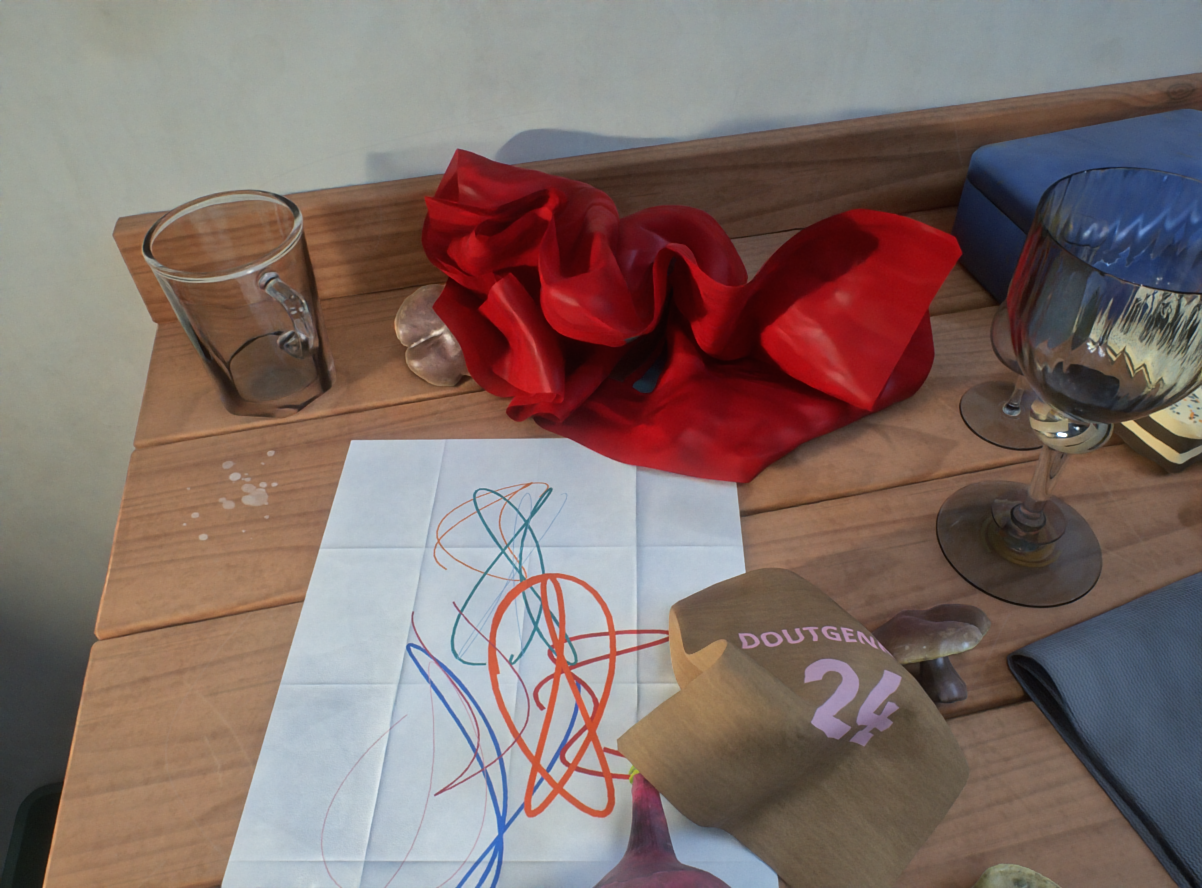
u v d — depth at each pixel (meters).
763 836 0.357
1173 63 0.649
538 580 0.448
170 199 0.558
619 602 0.438
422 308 0.533
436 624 0.432
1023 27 0.605
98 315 0.600
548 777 0.380
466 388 0.548
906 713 0.356
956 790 0.360
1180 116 0.601
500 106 0.563
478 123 0.568
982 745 0.386
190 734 0.397
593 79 0.565
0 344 0.599
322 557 0.460
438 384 0.543
